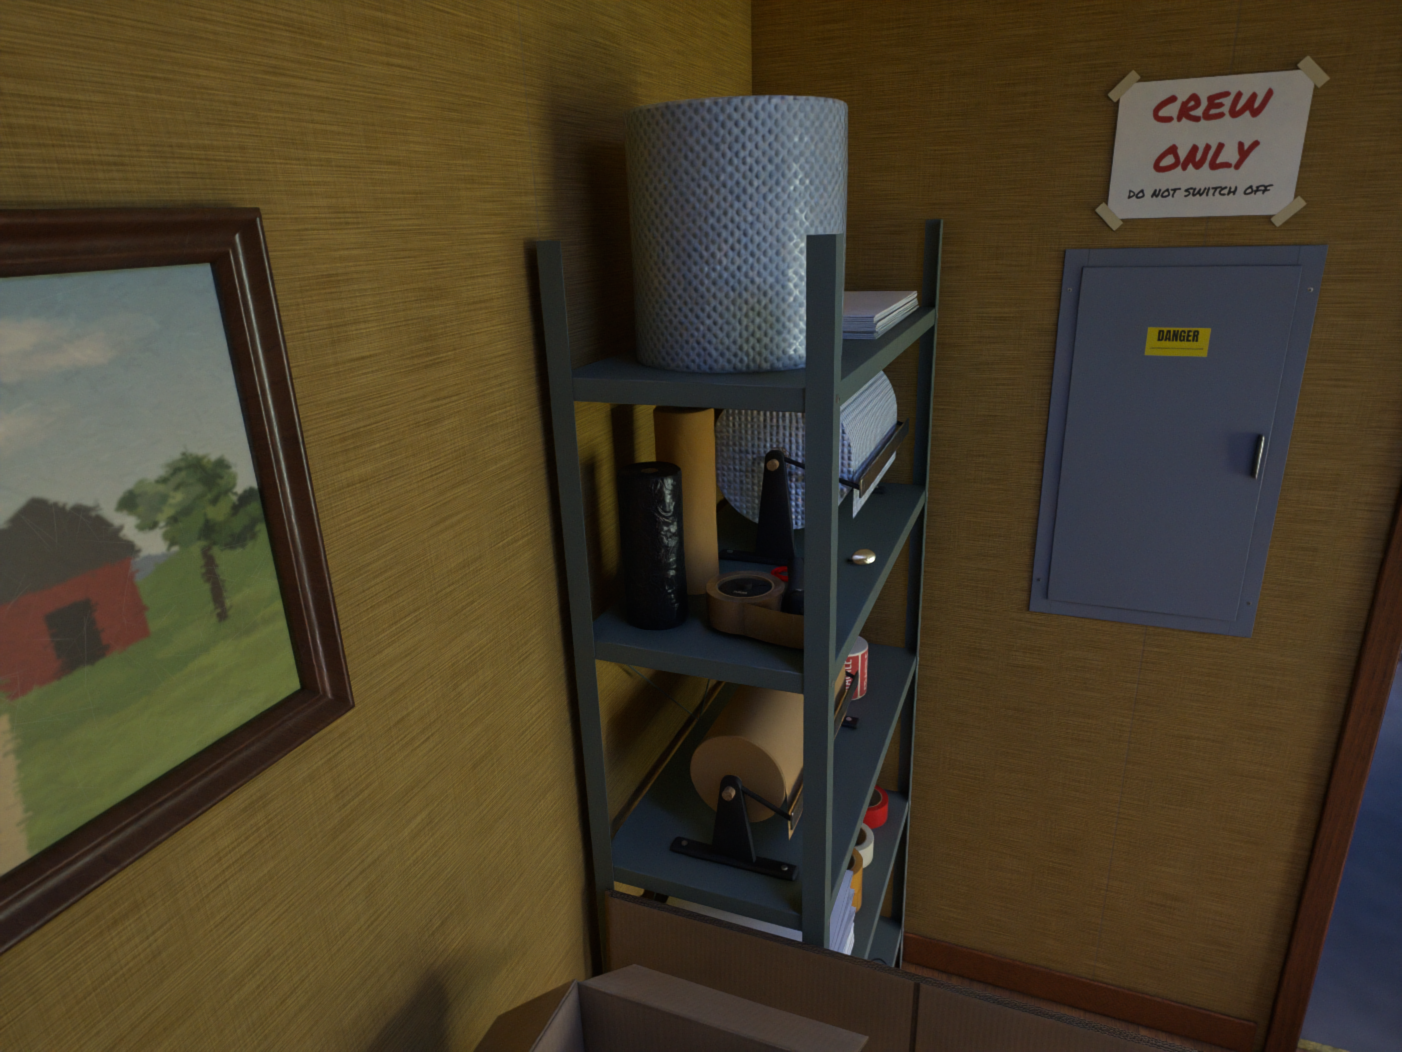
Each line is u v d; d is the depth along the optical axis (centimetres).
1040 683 187.8
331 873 84.4
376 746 88.6
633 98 126.0
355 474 82.3
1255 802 179.0
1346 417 151.6
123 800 63.2
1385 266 142.9
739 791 126.8
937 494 182.7
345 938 87.1
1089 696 184.7
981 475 178.1
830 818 117.0
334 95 75.8
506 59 97.6
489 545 103.5
